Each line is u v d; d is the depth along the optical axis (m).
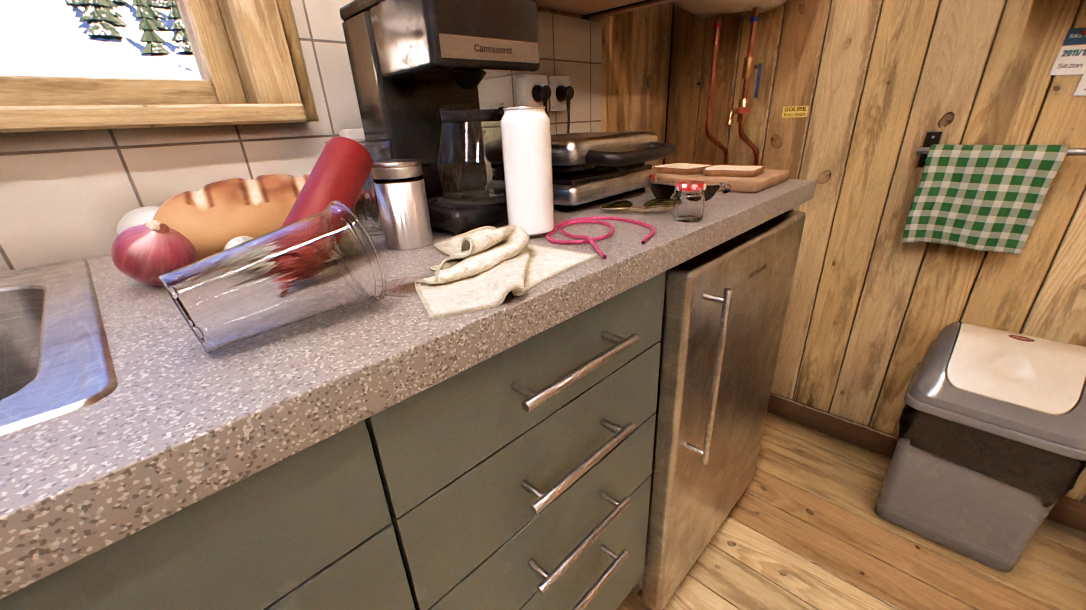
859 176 1.253
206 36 0.708
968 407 1.001
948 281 1.192
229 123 0.666
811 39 1.226
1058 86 0.958
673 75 1.520
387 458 0.384
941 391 1.036
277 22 0.705
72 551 0.215
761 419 1.196
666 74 1.517
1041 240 1.050
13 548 0.199
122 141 0.612
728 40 1.369
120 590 0.267
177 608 0.293
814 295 1.438
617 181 0.824
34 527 0.203
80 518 0.214
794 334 1.523
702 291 0.685
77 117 0.555
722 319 0.676
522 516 0.558
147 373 0.307
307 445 0.287
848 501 1.287
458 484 0.457
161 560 0.279
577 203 0.751
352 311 0.395
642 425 0.747
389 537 0.409
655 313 0.676
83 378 0.298
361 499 0.376
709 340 0.761
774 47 1.292
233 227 0.569
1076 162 0.975
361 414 0.310
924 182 1.098
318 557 0.360
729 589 1.065
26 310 0.509
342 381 0.293
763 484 1.358
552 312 0.433
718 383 0.722
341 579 0.382
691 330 0.693
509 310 0.389
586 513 0.682
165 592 0.285
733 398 0.955
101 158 0.602
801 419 1.597
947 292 1.201
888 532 1.188
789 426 1.602
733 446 1.058
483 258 0.459
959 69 1.051
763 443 1.526
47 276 0.532
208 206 0.561
